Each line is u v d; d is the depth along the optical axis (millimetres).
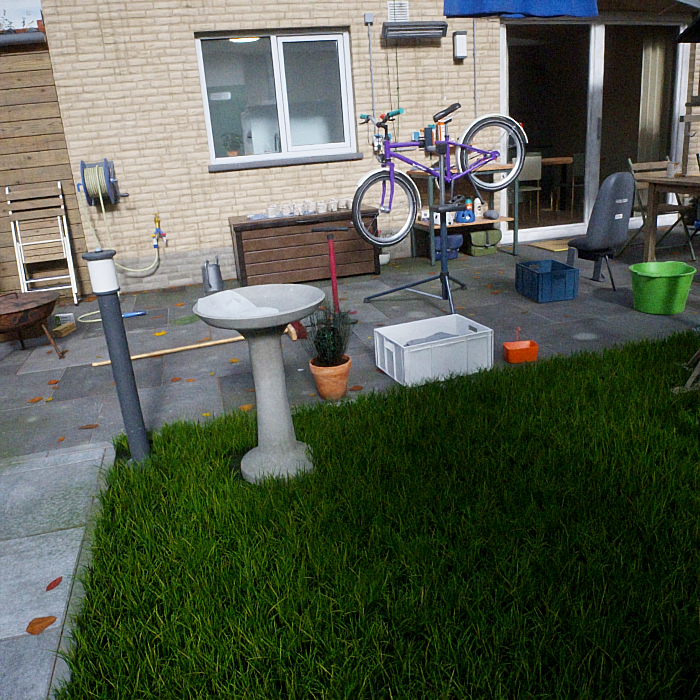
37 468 2438
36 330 4326
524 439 2376
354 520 1860
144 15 4908
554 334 3556
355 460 2248
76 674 1316
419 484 2045
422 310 4252
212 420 2766
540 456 2174
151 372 3445
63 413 2966
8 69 4770
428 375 2959
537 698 1227
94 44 4882
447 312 4158
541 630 1402
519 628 1378
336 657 1396
